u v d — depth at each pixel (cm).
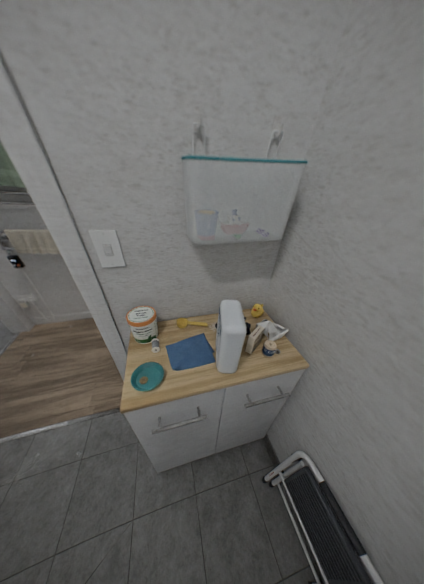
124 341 80.9
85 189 47.2
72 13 34.2
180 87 41.3
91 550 79.9
